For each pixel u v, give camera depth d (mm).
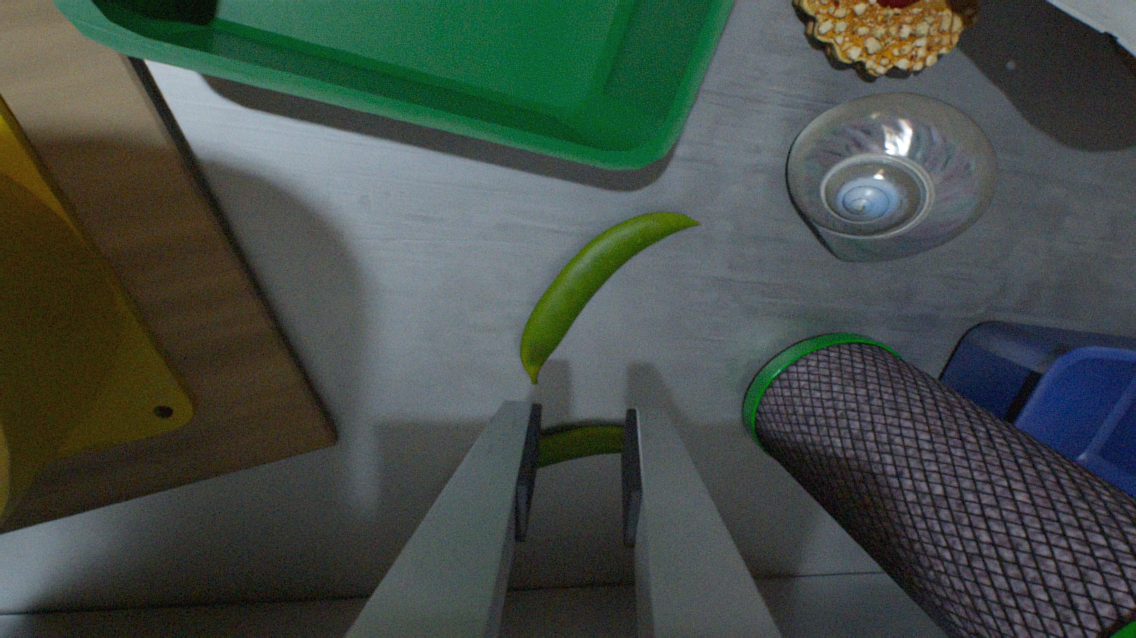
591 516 297
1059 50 251
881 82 240
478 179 221
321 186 211
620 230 234
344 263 223
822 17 215
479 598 101
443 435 261
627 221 234
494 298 241
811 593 335
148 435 218
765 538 330
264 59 160
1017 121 260
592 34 209
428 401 253
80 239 188
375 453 257
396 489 267
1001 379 276
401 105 160
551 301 239
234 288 209
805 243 262
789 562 342
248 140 201
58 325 164
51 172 184
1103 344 285
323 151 207
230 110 196
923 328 295
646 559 114
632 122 190
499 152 219
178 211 196
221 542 259
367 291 229
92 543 246
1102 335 311
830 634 310
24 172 178
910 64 229
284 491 255
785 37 225
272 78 151
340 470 257
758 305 269
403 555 109
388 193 217
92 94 179
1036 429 340
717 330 270
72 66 175
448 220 225
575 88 215
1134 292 315
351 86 159
